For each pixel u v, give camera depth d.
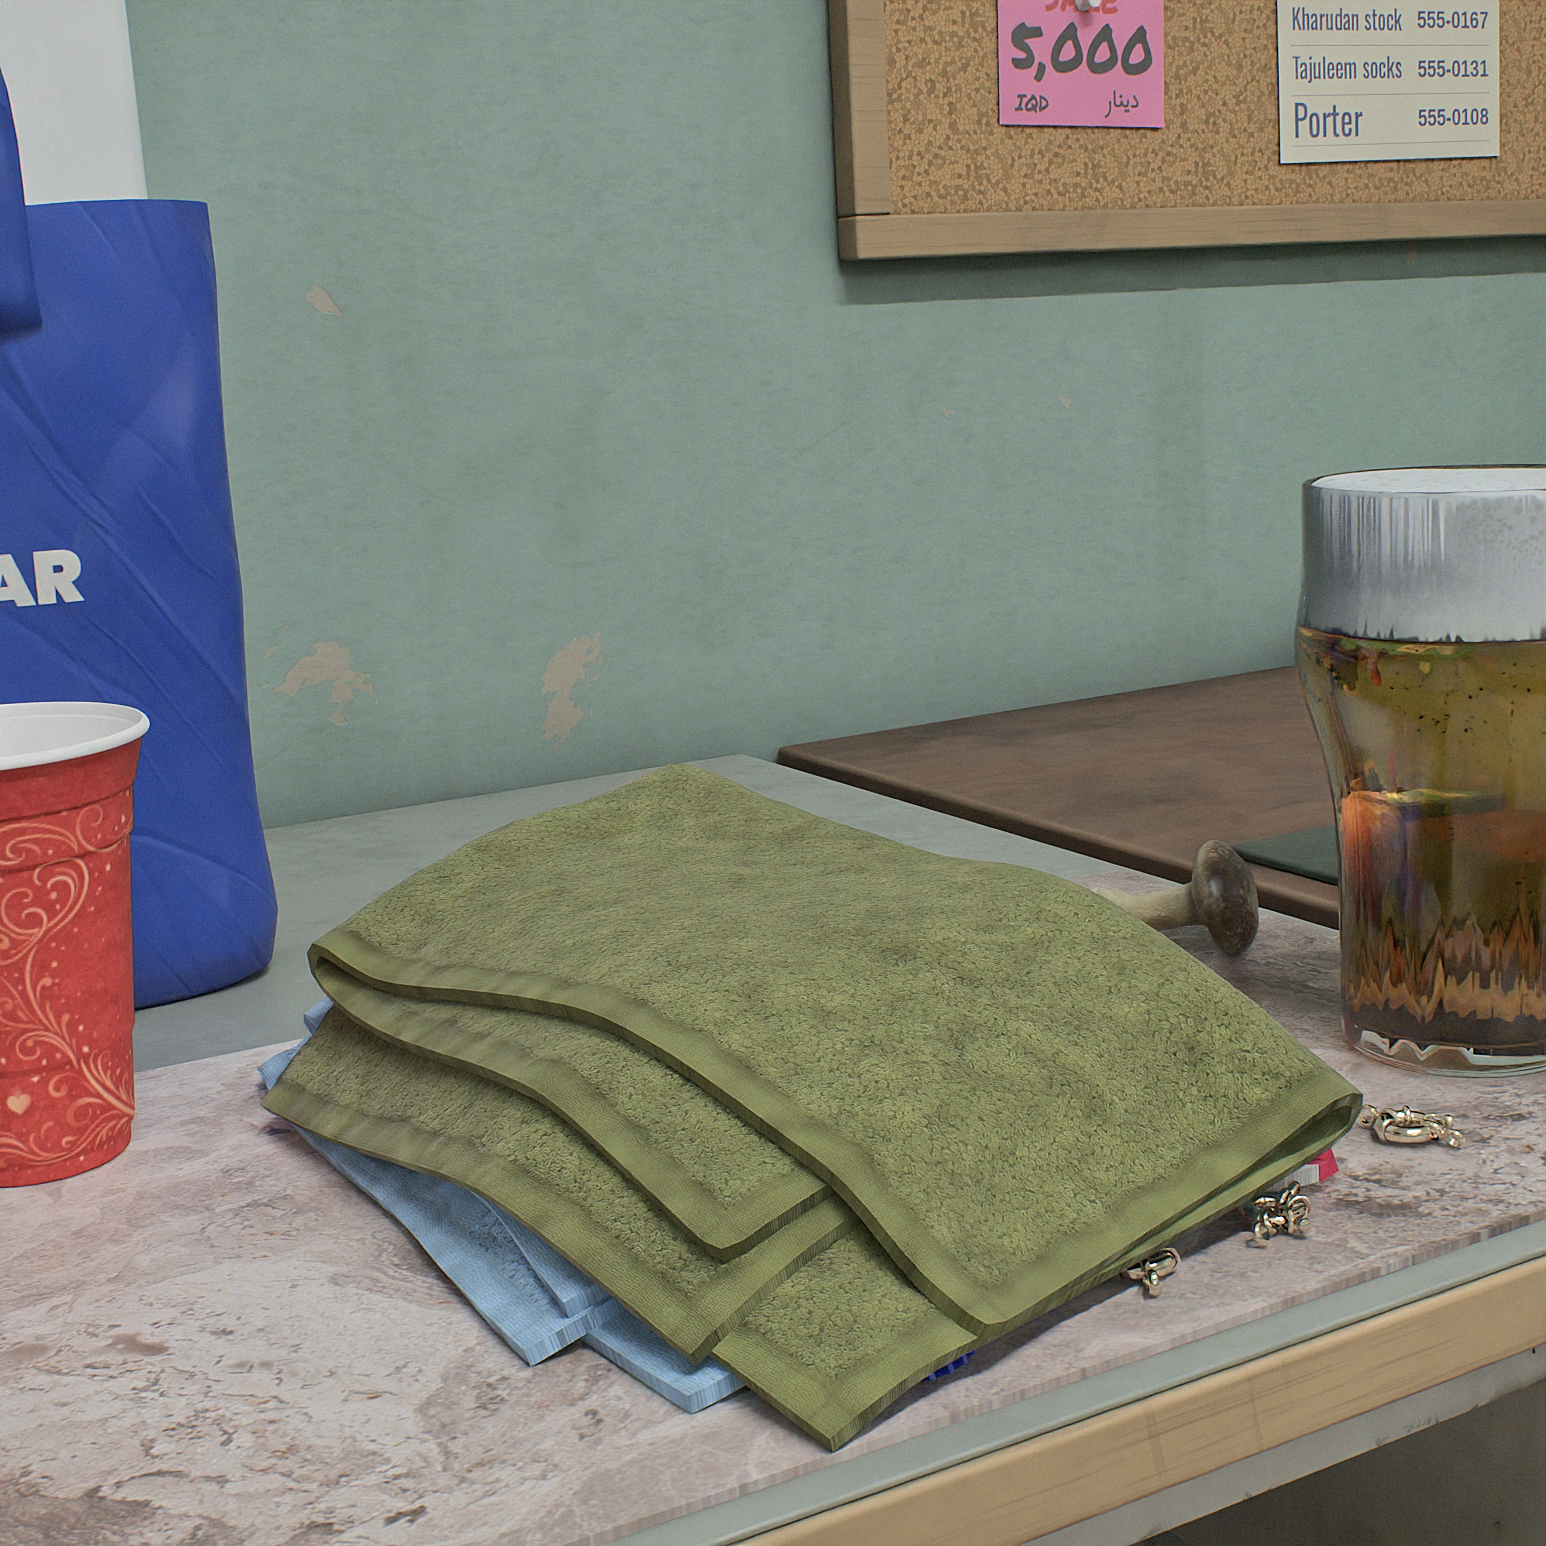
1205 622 1.193
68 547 0.660
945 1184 0.441
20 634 0.660
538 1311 0.448
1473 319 1.259
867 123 1.020
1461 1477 0.748
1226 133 1.131
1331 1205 0.496
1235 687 1.162
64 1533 0.384
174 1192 0.537
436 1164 0.484
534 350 0.978
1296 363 1.198
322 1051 0.568
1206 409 1.172
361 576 0.953
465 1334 0.454
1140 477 1.157
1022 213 1.071
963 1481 0.400
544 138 0.965
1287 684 1.163
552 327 0.980
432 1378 0.435
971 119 1.054
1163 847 0.834
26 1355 0.453
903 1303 0.423
